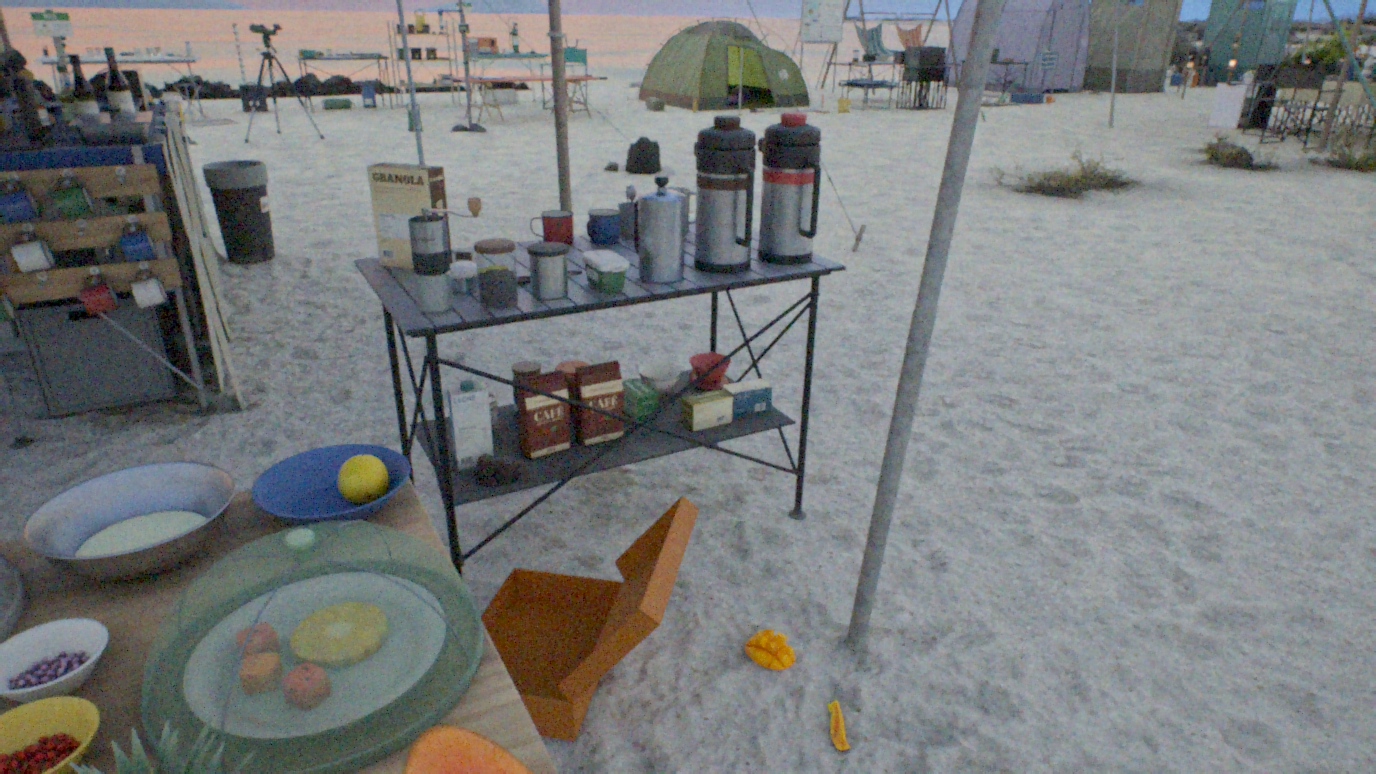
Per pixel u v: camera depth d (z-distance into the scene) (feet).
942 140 33.526
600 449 7.212
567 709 5.470
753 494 8.491
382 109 41.365
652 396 7.670
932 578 7.254
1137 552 7.651
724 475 8.835
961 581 7.221
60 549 3.254
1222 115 38.914
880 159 28.792
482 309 5.931
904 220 20.126
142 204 10.737
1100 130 37.312
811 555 7.541
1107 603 6.974
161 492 3.596
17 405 10.158
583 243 7.671
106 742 2.516
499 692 2.722
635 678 6.114
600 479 8.725
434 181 6.540
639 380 7.951
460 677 2.781
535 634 6.524
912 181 24.973
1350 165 28.117
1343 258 17.393
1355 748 5.610
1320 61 62.672
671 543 5.705
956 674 6.195
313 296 14.180
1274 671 6.267
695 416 7.501
